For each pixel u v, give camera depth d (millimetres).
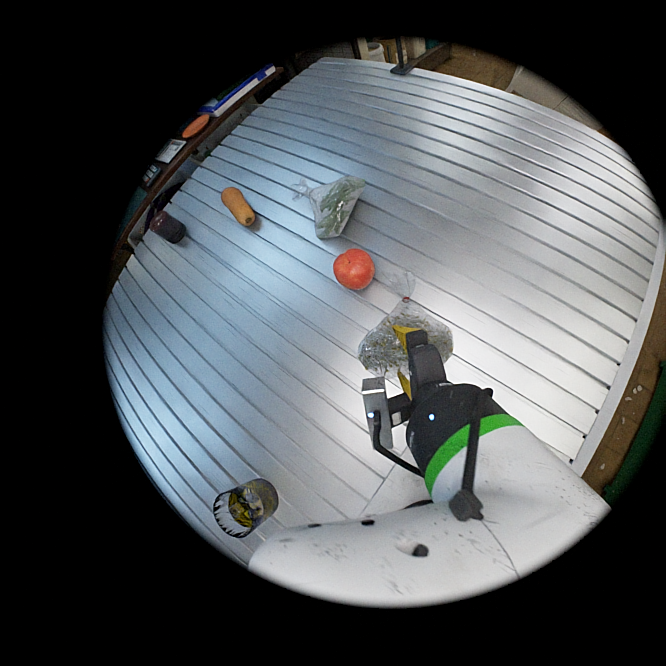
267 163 685
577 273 491
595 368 443
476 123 624
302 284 566
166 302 612
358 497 443
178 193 719
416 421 230
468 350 484
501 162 581
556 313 478
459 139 615
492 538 102
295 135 700
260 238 630
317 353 521
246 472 478
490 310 497
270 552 89
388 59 1628
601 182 536
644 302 460
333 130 683
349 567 83
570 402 435
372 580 78
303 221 610
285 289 569
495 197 560
